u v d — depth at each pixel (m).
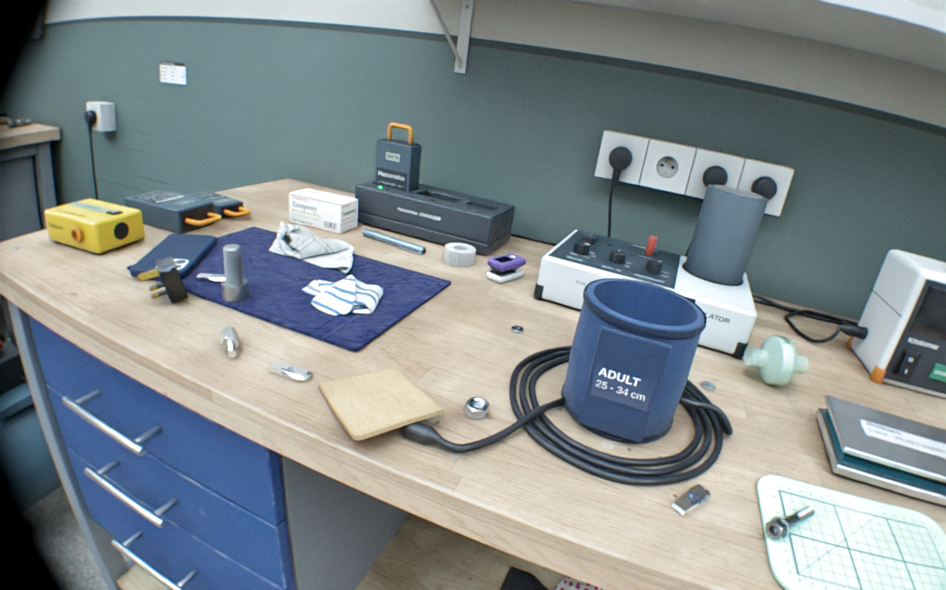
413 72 0.989
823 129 0.787
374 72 1.016
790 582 0.311
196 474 0.546
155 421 0.541
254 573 0.581
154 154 1.310
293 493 0.537
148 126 1.286
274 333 0.515
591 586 0.994
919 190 0.763
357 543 0.736
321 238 0.764
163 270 0.509
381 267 0.725
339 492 0.643
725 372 0.596
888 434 0.451
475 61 0.942
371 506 0.754
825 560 0.331
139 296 0.533
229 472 0.517
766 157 0.832
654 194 0.913
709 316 0.629
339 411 0.401
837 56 0.745
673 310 0.481
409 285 0.680
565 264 0.679
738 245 0.674
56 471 0.959
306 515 0.574
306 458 0.397
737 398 0.542
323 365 0.476
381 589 0.954
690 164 0.831
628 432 0.425
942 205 0.757
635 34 0.837
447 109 0.991
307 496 0.567
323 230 0.852
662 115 0.866
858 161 0.784
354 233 0.863
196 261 0.618
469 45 0.935
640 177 0.883
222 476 0.526
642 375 0.404
